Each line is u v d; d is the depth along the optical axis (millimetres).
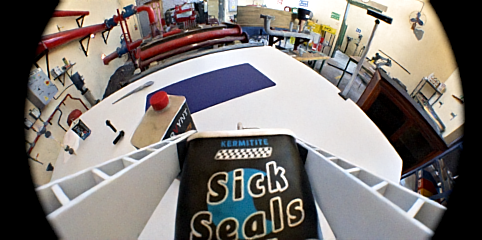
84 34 668
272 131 73
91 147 276
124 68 2577
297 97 512
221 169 57
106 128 352
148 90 522
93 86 1333
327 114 458
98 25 982
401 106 449
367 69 1200
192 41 1126
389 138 615
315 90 562
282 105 473
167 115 169
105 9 1209
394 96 483
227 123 407
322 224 207
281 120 424
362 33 3465
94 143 292
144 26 3570
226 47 958
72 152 200
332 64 2871
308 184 52
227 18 5494
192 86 528
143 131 148
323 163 51
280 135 73
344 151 346
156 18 2698
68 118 567
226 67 646
